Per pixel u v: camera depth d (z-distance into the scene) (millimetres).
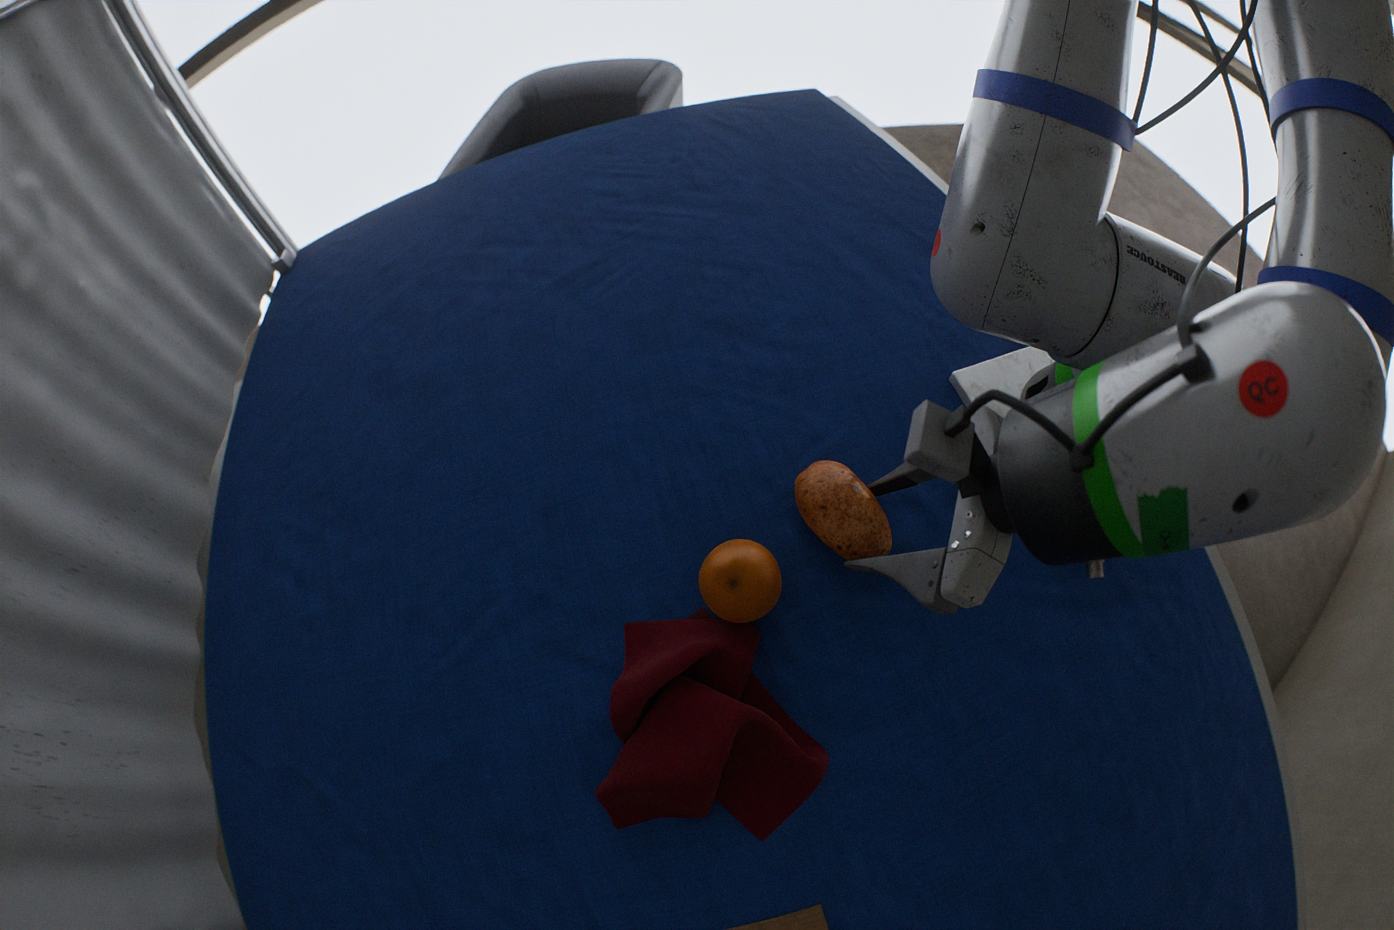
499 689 386
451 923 272
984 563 255
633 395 525
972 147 262
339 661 396
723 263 616
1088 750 311
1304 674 751
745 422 500
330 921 252
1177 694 314
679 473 477
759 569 364
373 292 665
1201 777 262
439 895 286
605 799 324
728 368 533
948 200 306
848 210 663
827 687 374
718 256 623
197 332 522
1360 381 59
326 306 668
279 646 401
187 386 480
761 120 822
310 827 304
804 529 442
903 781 328
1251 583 1057
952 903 265
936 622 390
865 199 676
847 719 359
